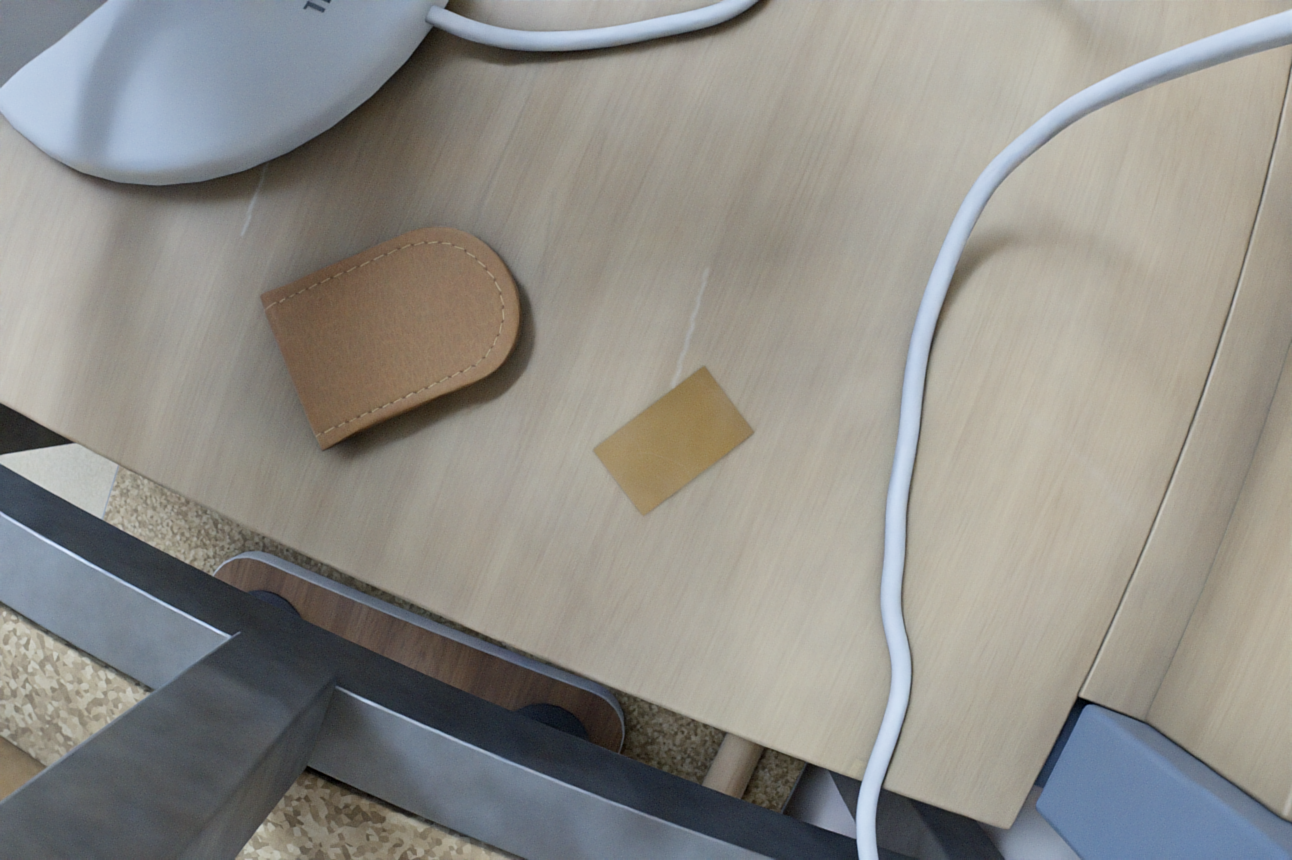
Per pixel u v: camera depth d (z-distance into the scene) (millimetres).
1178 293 300
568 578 304
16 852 149
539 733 340
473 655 647
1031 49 296
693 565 304
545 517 303
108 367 300
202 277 298
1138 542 304
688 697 306
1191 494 304
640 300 299
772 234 299
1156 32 295
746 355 300
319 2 270
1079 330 301
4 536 303
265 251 298
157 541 665
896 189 298
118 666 305
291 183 297
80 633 305
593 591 304
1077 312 300
